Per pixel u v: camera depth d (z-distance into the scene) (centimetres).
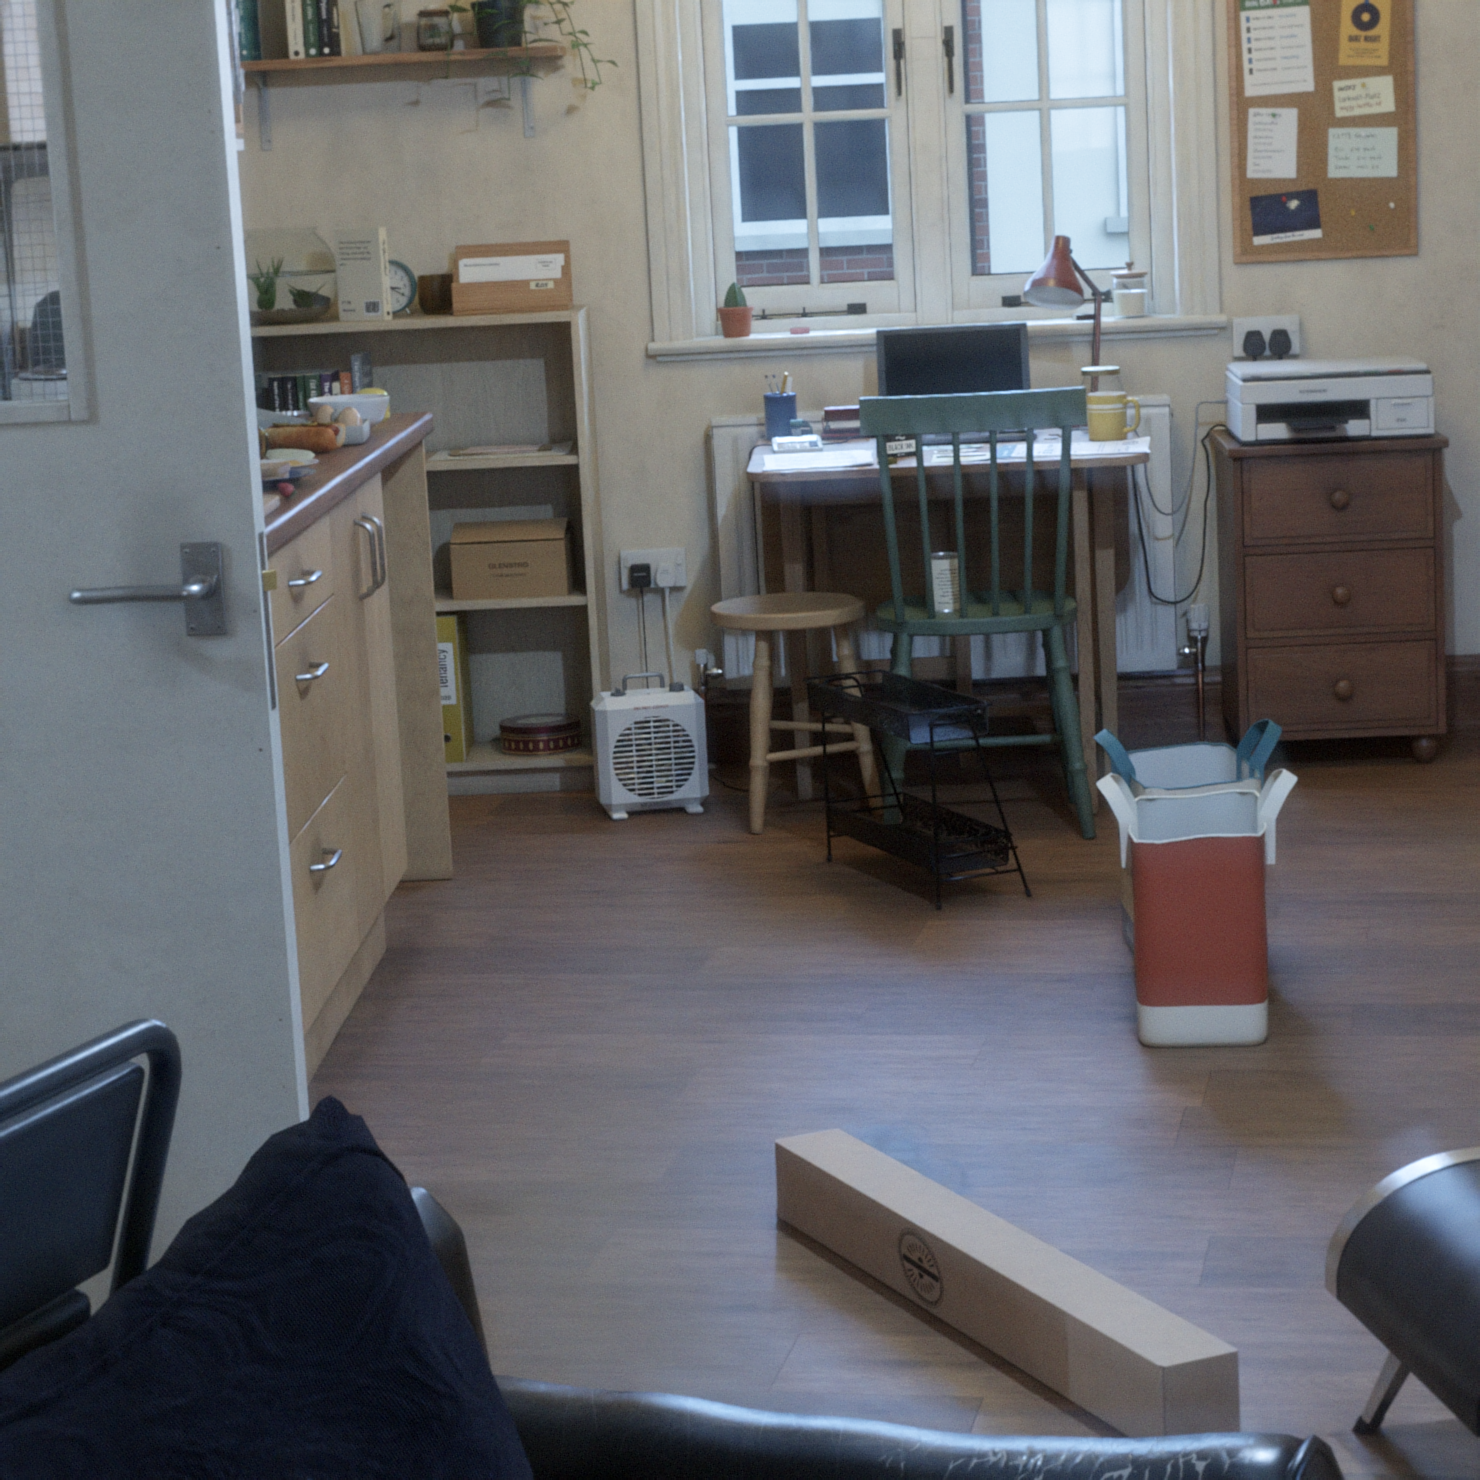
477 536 766.8
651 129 771.8
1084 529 707.9
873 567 774.1
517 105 773.8
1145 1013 541.2
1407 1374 381.8
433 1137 513.9
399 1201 223.9
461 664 773.9
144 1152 232.0
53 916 365.7
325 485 545.5
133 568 358.3
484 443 783.8
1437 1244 364.4
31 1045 368.4
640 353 782.6
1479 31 763.6
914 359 756.3
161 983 366.0
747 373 782.5
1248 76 765.8
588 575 761.4
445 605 764.5
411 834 687.1
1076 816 717.8
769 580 775.4
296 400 760.0
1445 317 774.9
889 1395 402.1
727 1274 446.8
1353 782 737.8
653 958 615.8
